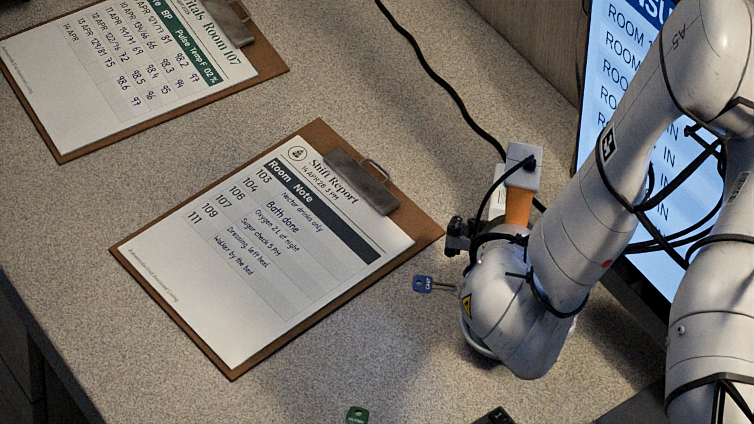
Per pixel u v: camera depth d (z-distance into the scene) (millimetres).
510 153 2059
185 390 2162
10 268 2277
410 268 2306
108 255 2299
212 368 2186
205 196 2364
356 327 2238
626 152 1746
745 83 1675
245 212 2348
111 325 2223
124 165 2405
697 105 1685
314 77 2533
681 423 1601
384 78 2537
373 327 2239
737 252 1627
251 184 2382
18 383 2420
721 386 1571
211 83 2506
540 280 1849
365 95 2513
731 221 1657
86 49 2543
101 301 2248
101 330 2217
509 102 2516
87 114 2456
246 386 2170
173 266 2282
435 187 2402
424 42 2591
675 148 2013
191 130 2454
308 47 2574
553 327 1864
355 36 2593
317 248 2312
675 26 1705
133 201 2363
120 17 2590
